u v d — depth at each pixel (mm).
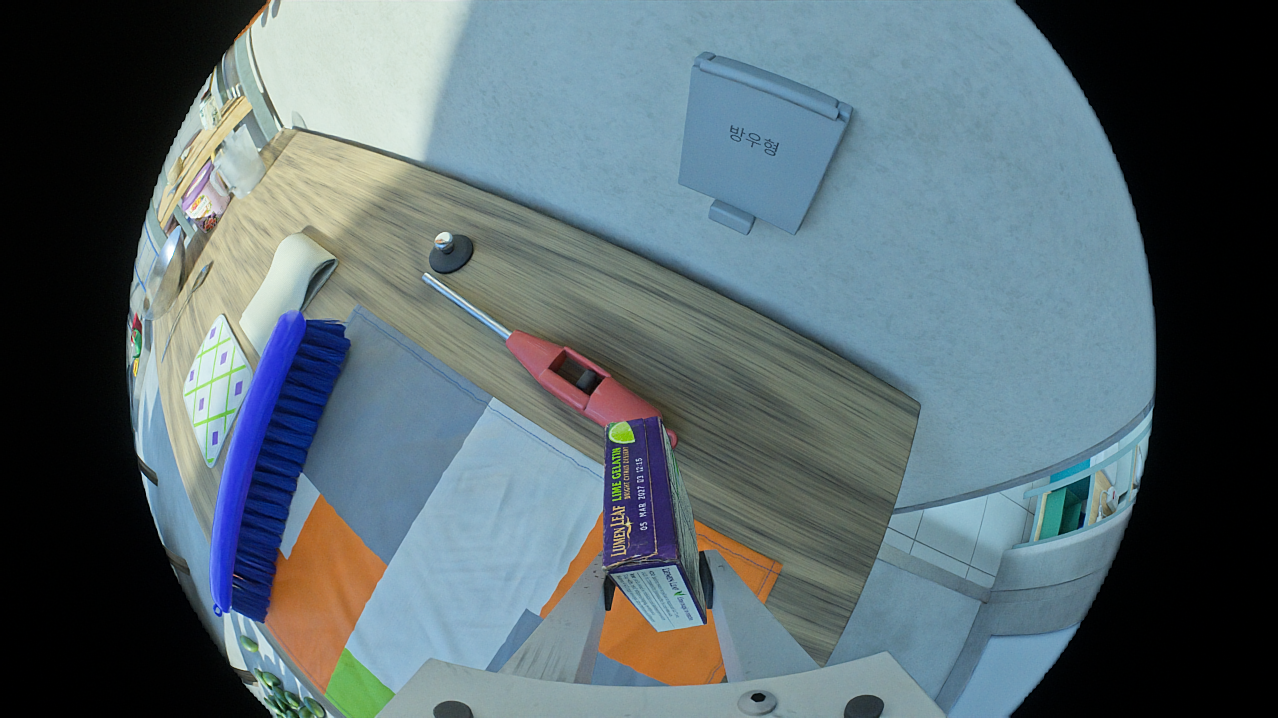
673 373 323
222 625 607
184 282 369
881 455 296
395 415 300
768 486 287
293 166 464
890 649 827
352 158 454
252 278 363
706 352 332
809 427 306
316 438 285
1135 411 128
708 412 311
